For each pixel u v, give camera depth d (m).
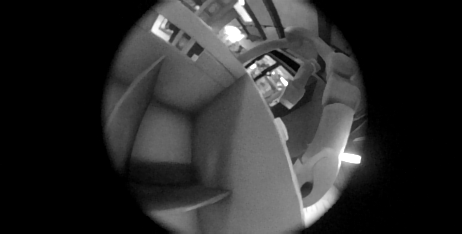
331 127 0.077
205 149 0.147
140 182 0.056
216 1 0.411
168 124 0.163
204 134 0.167
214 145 0.136
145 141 0.102
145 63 0.081
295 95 0.260
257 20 2.261
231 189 0.084
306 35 0.135
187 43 0.724
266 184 0.065
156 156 0.108
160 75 0.112
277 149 0.075
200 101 0.195
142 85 0.061
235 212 0.064
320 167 0.066
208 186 0.108
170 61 0.100
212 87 0.169
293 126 1.503
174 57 0.097
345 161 0.093
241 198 0.071
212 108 0.184
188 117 0.224
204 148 0.151
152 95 0.138
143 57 0.072
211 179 0.110
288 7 0.744
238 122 0.122
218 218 0.069
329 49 0.091
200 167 0.138
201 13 0.491
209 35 0.086
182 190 0.075
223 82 0.164
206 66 0.128
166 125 0.157
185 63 0.112
